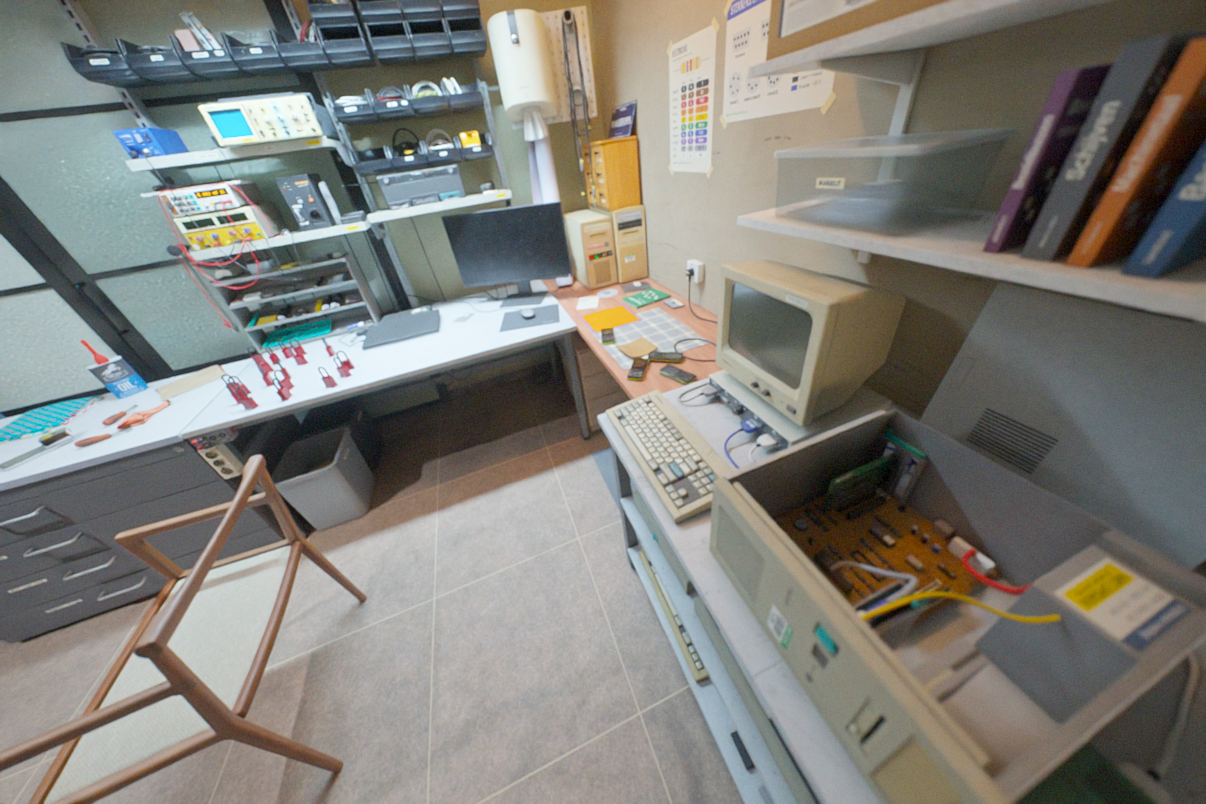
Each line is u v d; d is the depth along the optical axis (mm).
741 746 853
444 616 1340
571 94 1710
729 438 880
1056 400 626
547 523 1618
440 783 979
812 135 947
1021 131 606
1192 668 462
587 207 2304
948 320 780
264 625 977
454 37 1495
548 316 1758
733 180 1260
